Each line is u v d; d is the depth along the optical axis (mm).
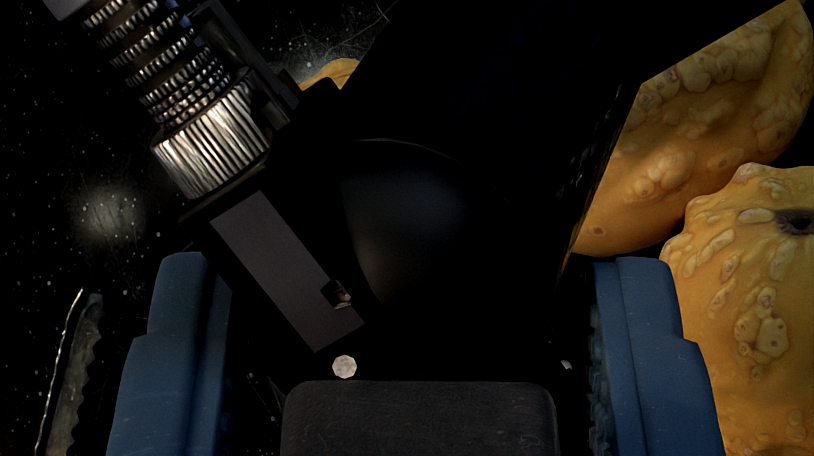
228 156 240
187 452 233
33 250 567
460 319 250
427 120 262
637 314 265
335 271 244
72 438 564
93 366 562
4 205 570
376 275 246
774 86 444
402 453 191
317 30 524
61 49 558
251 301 248
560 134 280
